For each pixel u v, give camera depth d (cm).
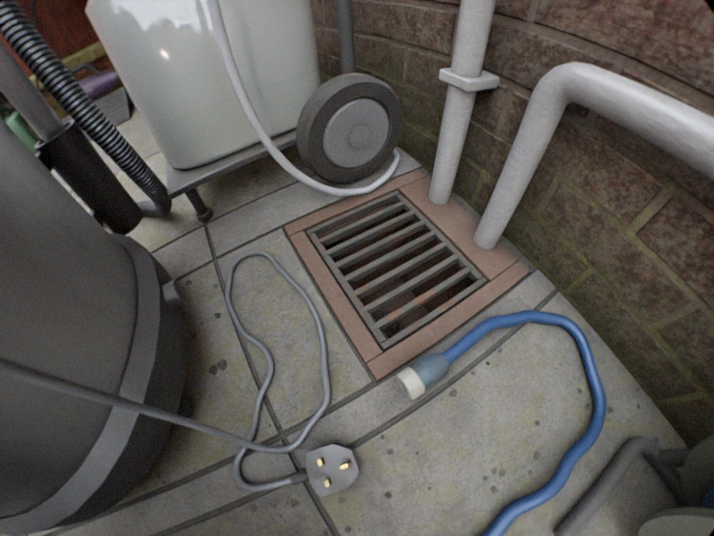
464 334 33.8
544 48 21.6
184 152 36.4
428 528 21.7
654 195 18.9
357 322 35.7
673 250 18.9
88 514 15.1
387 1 35.9
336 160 44.6
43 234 13.1
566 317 32.1
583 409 26.6
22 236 11.4
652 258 21.5
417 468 25.5
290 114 40.8
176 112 31.0
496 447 25.8
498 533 19.3
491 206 35.5
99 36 20.8
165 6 20.6
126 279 22.6
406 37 37.6
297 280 39.7
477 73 27.5
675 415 22.3
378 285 39.4
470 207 47.1
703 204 15.1
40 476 11.5
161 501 23.0
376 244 42.9
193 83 29.2
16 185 11.3
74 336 14.6
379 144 46.5
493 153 36.6
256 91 34.8
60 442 12.7
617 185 22.2
